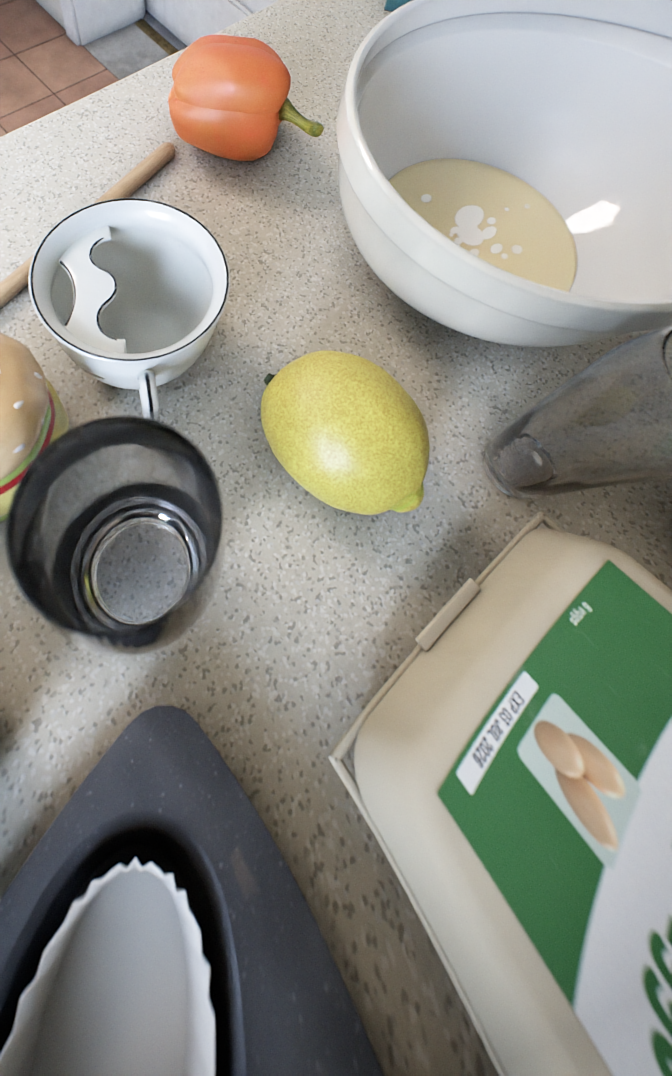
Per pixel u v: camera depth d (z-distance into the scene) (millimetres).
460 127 400
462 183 398
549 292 244
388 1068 235
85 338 265
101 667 264
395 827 210
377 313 370
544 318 257
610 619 231
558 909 196
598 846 203
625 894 200
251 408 330
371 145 374
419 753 206
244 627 277
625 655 226
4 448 224
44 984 219
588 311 247
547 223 388
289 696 267
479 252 370
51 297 275
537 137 396
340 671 273
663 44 352
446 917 205
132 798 225
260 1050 211
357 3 520
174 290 339
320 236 395
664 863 205
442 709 214
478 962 199
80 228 289
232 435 321
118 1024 227
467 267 251
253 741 258
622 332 284
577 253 377
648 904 201
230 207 398
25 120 1639
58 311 300
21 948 213
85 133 416
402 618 287
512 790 204
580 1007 191
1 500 252
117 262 327
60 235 282
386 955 242
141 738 232
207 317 270
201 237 291
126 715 257
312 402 263
